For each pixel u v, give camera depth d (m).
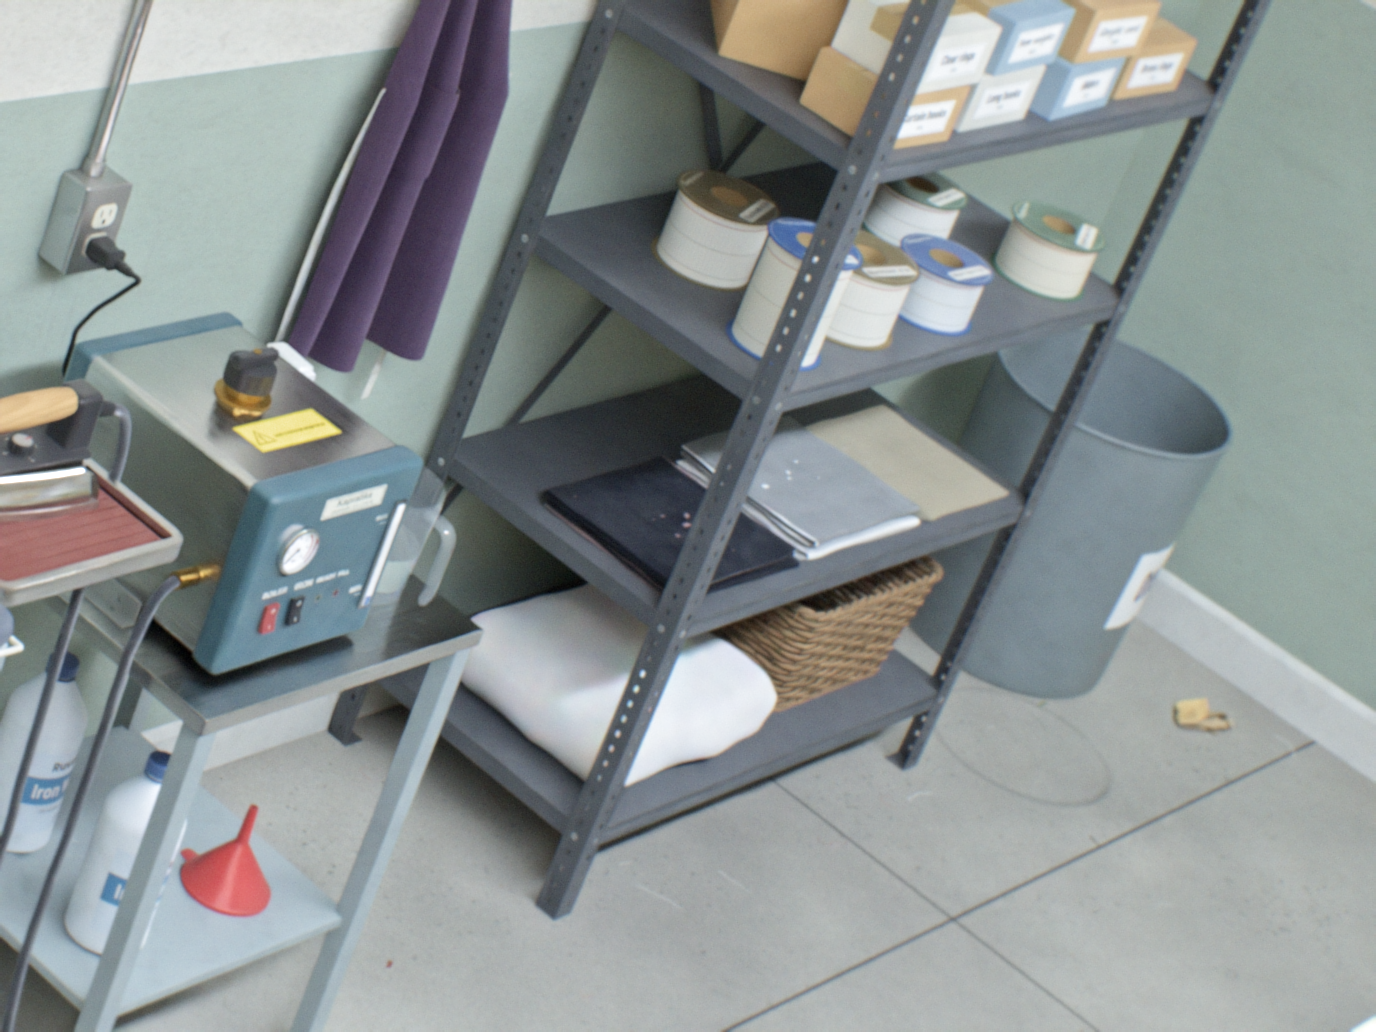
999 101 4.678
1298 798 5.915
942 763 5.667
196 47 4.170
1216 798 5.833
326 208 4.469
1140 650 6.203
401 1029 4.661
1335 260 5.972
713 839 5.277
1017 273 5.164
